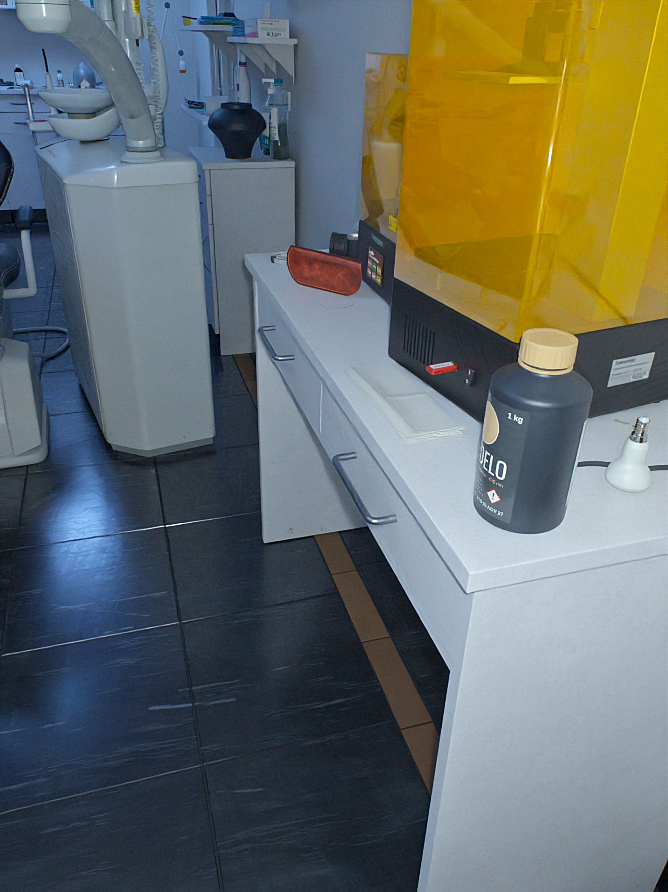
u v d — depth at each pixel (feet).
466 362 2.888
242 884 3.853
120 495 7.072
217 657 5.256
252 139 9.064
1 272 7.519
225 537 6.516
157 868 3.917
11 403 7.301
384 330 3.887
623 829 3.360
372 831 4.126
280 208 9.438
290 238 9.675
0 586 5.877
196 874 3.894
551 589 2.335
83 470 7.461
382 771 4.466
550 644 2.481
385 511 3.022
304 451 6.065
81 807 4.216
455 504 2.440
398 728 4.755
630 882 3.688
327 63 7.627
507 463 2.189
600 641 2.558
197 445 7.926
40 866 3.913
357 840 4.078
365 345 3.691
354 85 6.917
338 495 6.404
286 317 4.104
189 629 5.498
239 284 9.785
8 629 5.457
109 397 7.421
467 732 2.598
